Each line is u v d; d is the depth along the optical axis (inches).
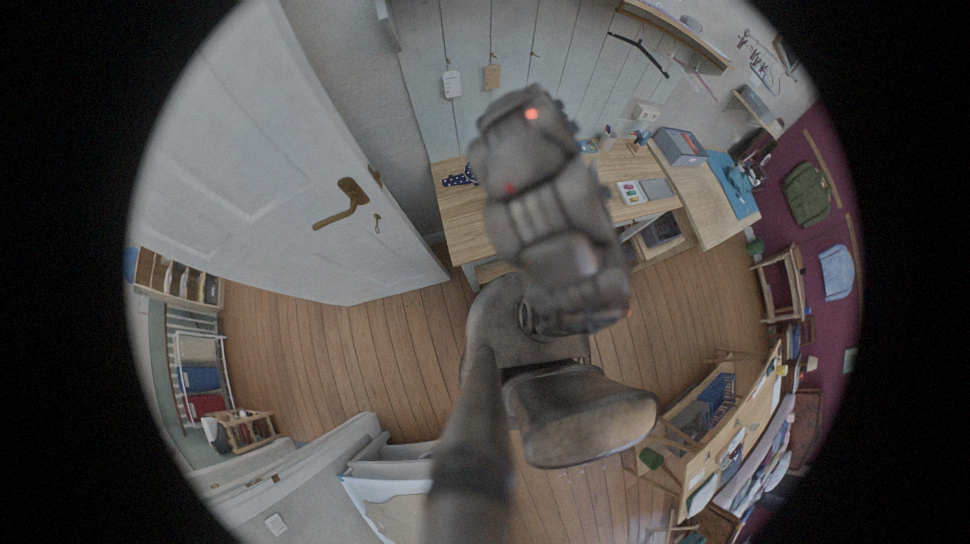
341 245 23.72
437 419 47.03
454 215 27.73
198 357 25.17
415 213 42.37
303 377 47.00
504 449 3.73
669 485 37.70
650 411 10.37
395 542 17.71
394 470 27.49
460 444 3.59
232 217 9.75
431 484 2.64
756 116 13.09
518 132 5.73
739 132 28.83
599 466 43.13
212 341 36.82
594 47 14.88
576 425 10.33
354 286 39.86
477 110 22.84
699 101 21.78
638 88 20.99
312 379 47.18
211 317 55.87
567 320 9.90
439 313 53.89
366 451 32.91
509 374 23.69
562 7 9.93
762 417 17.65
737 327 53.23
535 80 19.77
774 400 18.09
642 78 18.93
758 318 53.99
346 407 46.05
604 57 16.23
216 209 7.66
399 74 15.18
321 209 15.84
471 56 15.22
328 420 44.24
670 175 31.64
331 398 46.29
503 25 12.09
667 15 5.50
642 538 28.87
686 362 50.73
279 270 22.53
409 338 52.06
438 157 29.10
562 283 6.89
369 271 34.52
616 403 10.68
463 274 56.49
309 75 5.62
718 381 40.84
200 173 4.22
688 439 25.11
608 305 8.26
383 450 38.55
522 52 15.65
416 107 19.68
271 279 23.50
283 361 47.50
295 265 23.26
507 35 13.34
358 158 12.87
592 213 5.44
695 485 16.04
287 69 4.14
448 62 14.56
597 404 10.77
